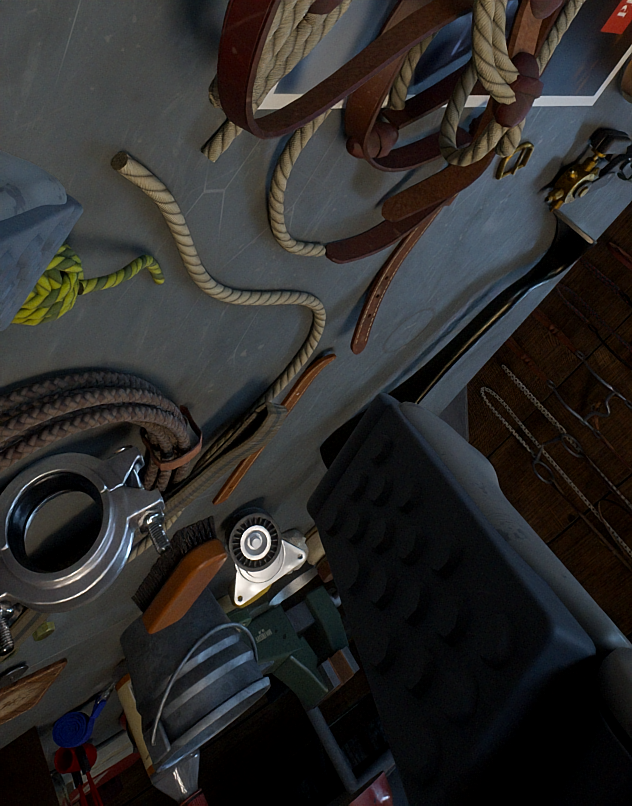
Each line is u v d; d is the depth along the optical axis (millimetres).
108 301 379
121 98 289
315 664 1152
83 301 366
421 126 438
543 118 529
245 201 387
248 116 233
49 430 373
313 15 257
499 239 653
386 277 556
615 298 1958
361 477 67
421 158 426
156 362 452
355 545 63
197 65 300
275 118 273
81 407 385
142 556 694
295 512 917
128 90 289
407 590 52
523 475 2151
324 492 72
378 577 56
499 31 299
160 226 360
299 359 564
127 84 286
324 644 1206
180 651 797
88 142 295
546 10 324
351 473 69
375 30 349
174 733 753
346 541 64
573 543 2034
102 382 410
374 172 444
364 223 482
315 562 1023
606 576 1965
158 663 795
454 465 60
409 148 431
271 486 778
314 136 382
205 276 400
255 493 762
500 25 297
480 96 451
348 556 63
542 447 2016
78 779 1147
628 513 1867
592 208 749
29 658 711
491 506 54
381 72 353
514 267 736
